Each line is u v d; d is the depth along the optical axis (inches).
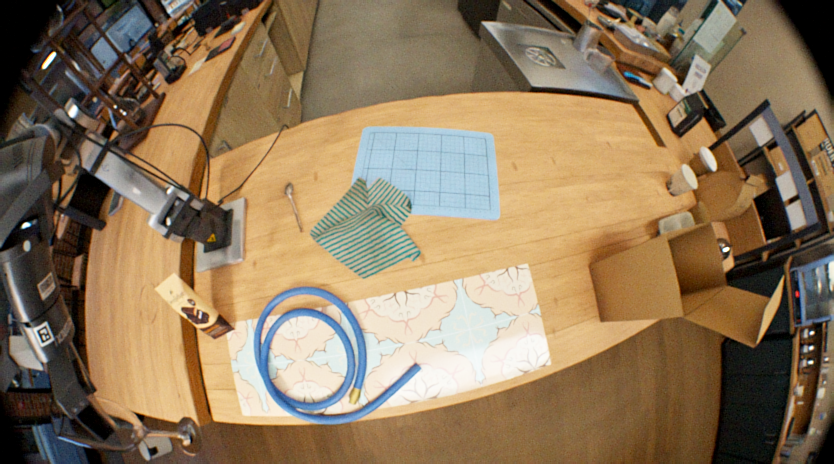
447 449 44.23
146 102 23.43
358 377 15.69
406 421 45.80
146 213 17.48
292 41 51.75
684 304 10.99
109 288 15.39
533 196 19.60
